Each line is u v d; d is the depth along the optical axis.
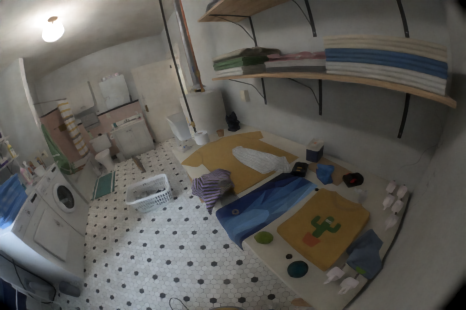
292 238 0.475
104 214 1.716
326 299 0.240
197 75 1.448
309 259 0.394
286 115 1.140
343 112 0.731
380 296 0.112
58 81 2.011
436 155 0.273
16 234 0.326
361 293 0.206
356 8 0.338
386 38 0.202
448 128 0.189
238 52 0.749
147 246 1.264
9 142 0.871
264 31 0.879
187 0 1.342
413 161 0.427
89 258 1.031
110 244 1.260
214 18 0.847
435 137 0.290
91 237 1.324
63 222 1.064
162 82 3.226
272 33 0.840
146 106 3.261
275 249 0.479
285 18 0.690
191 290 0.835
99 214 1.717
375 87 0.505
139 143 3.187
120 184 2.360
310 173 0.812
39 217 0.725
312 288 0.297
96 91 2.636
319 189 0.693
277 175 0.861
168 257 1.147
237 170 0.968
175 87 3.405
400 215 0.379
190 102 1.491
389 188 0.508
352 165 0.772
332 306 0.207
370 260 0.289
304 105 0.955
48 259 0.513
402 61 0.200
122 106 3.084
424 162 0.366
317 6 0.486
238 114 1.725
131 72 2.894
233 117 1.466
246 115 1.603
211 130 1.647
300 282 0.333
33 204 0.720
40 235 0.594
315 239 0.448
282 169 0.877
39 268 0.420
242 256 1.095
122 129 2.882
